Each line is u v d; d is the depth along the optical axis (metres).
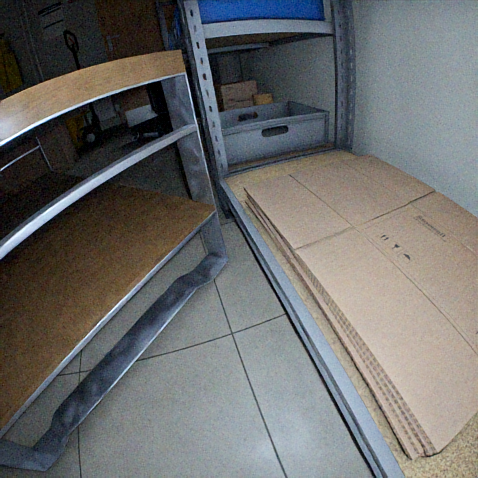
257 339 0.394
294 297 0.314
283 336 0.390
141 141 1.707
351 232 0.332
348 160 0.526
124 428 0.284
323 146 0.732
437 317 0.198
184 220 0.428
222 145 0.597
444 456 0.109
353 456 0.211
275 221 0.382
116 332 0.439
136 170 1.176
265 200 0.435
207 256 0.569
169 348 0.401
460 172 0.381
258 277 0.506
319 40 0.656
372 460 0.149
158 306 0.445
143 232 0.419
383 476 0.126
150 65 0.251
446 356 0.162
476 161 0.330
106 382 0.324
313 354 0.270
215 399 0.319
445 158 0.412
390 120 0.540
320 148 0.720
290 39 0.723
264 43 0.849
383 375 0.178
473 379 0.131
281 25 0.452
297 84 0.916
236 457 0.243
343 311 0.238
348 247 0.310
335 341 0.254
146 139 1.725
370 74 0.532
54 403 0.309
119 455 0.245
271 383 0.328
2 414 0.157
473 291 0.204
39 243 0.461
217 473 0.226
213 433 0.276
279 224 0.374
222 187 0.596
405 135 0.510
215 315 0.447
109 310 0.297
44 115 0.170
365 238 0.317
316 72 0.761
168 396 0.329
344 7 0.425
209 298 0.482
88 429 0.276
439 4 0.229
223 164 0.630
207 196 0.449
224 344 0.396
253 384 0.331
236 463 0.236
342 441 0.234
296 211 0.394
